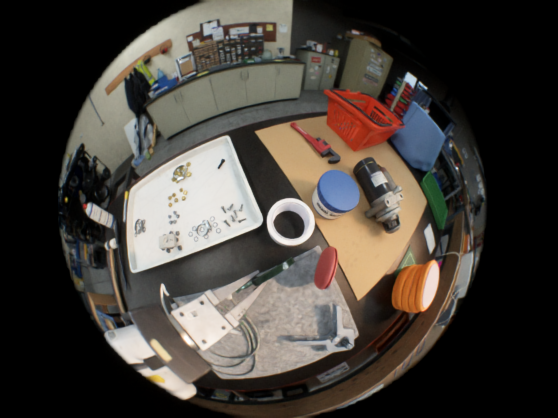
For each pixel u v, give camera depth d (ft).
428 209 1.104
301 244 0.988
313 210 1.082
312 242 0.993
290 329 0.709
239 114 5.929
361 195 1.145
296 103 6.498
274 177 1.215
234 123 5.554
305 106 6.357
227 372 0.450
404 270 0.749
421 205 1.115
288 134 1.442
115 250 0.828
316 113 1.706
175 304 0.380
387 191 0.866
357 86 5.985
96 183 1.557
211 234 0.994
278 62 3.940
